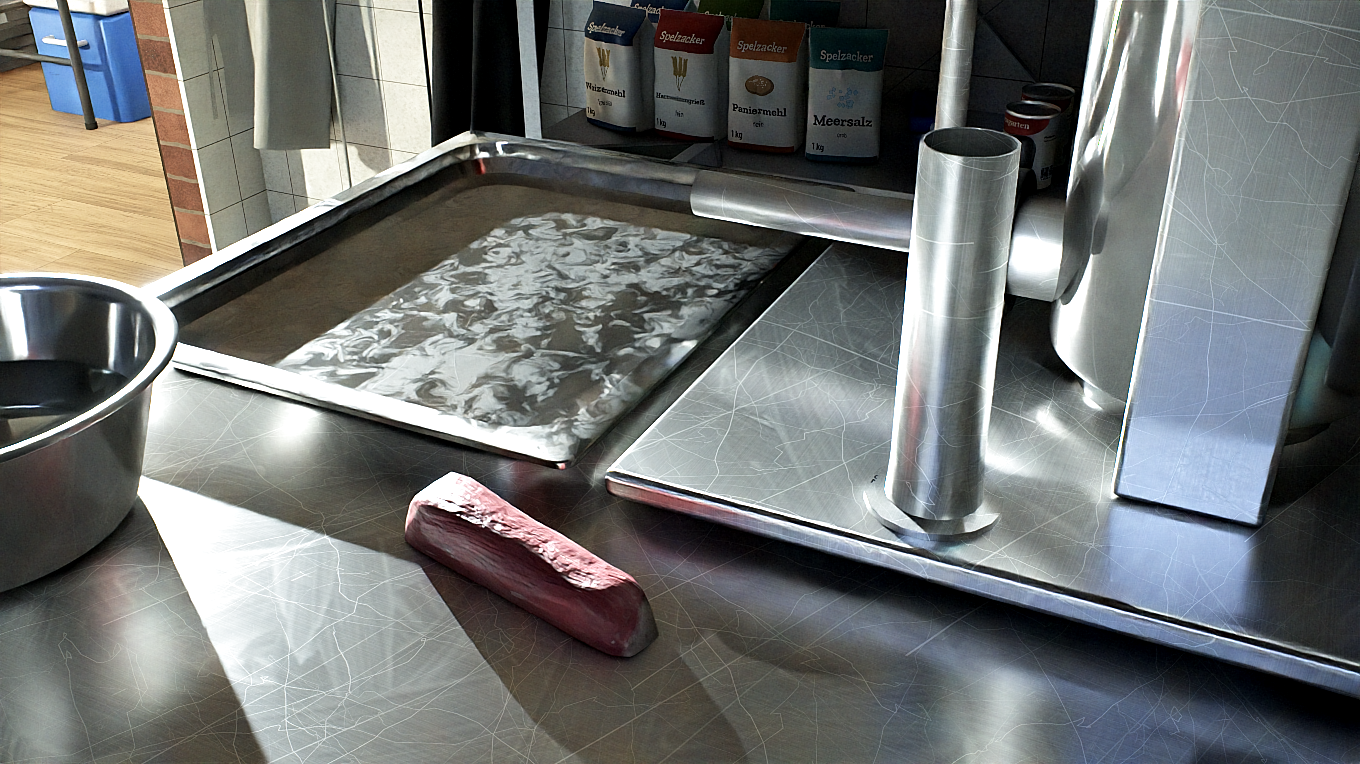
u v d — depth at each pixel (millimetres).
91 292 500
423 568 445
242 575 442
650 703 385
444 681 394
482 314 623
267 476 498
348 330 608
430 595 432
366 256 688
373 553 453
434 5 2352
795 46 1851
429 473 499
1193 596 397
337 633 415
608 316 620
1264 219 382
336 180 2846
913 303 401
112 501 449
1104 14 443
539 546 422
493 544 422
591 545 456
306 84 2662
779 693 389
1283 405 404
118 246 3048
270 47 2551
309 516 473
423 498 444
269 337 602
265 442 520
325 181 2862
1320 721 377
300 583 438
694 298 638
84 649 408
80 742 372
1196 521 433
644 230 718
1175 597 397
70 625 419
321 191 2880
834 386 518
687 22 1922
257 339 601
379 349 591
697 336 558
